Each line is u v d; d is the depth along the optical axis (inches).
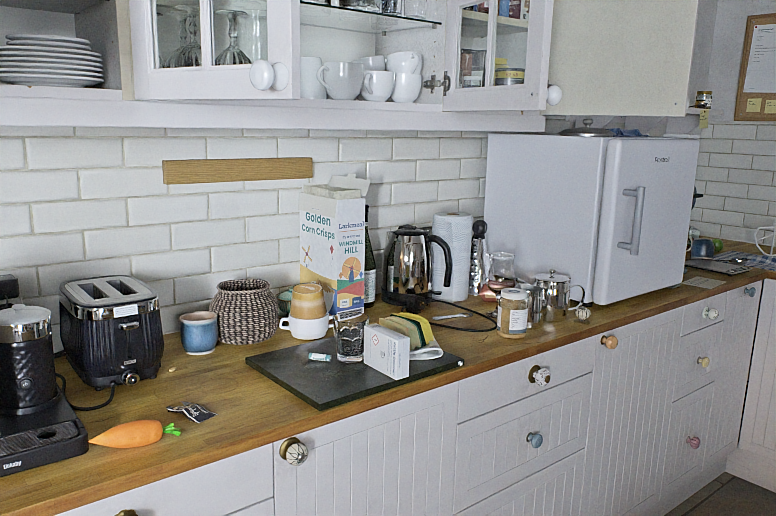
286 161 66.28
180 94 42.26
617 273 72.09
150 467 38.53
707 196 124.33
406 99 63.75
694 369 87.16
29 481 36.78
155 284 60.81
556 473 69.44
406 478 54.31
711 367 90.63
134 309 48.68
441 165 81.57
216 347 58.87
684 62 64.06
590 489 74.87
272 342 60.51
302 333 60.56
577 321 68.35
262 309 59.00
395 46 68.88
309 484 47.64
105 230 57.13
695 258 100.08
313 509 48.34
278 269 69.11
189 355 56.74
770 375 97.75
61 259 55.16
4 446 37.86
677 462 89.24
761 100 114.60
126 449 40.54
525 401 63.27
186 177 59.88
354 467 50.23
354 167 73.03
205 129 61.12
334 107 56.34
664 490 88.14
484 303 75.18
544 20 49.12
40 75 42.10
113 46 45.27
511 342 61.97
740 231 120.32
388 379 50.71
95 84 46.55
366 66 65.90
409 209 79.53
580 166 71.72
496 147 80.99
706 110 103.63
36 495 35.44
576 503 73.39
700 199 125.44
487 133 85.87
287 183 67.88
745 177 118.48
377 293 78.46
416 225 80.86
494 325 67.07
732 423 99.78
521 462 64.82
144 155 57.98
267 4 36.57
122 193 57.36
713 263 97.06
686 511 95.97
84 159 54.85
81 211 55.46
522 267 80.01
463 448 58.42
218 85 39.91
